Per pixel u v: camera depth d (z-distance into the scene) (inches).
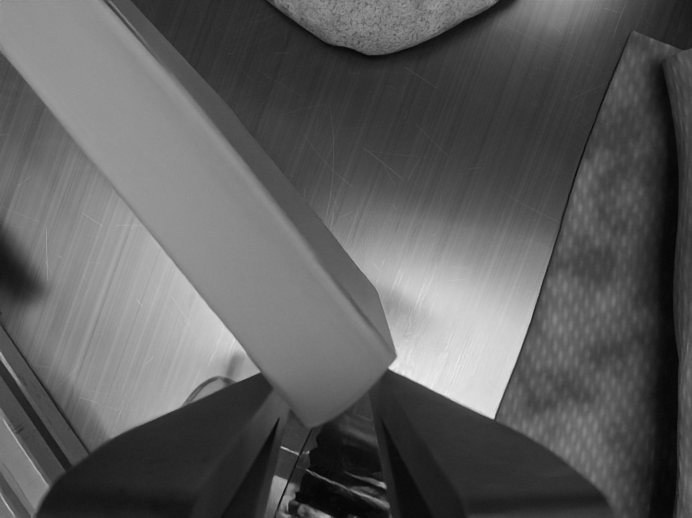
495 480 2.91
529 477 2.94
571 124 11.42
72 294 12.01
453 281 11.60
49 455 10.90
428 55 11.55
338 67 11.64
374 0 10.21
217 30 11.76
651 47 11.14
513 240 11.52
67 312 12.02
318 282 4.30
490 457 3.21
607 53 11.36
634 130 11.17
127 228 11.92
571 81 11.41
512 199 11.51
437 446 3.38
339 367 4.30
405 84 11.58
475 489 2.82
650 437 11.33
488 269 11.56
